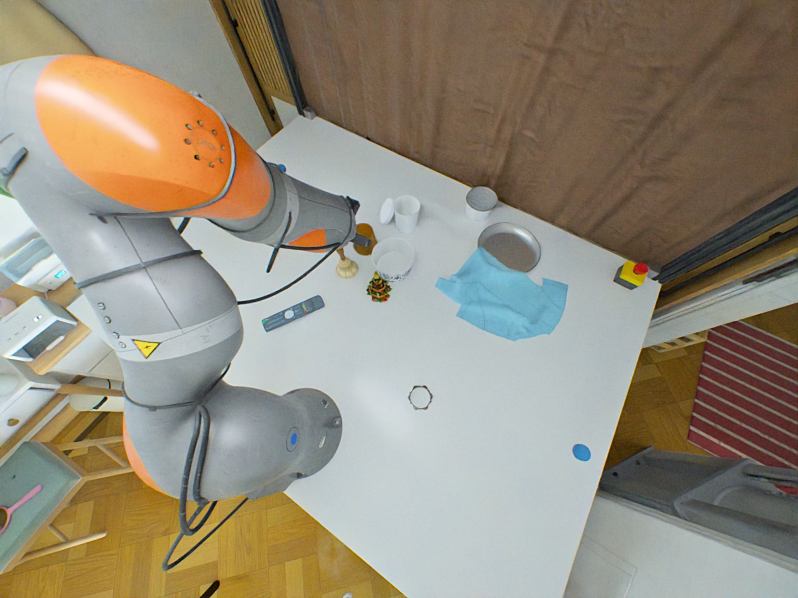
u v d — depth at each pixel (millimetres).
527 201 1057
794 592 450
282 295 949
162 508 1468
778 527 809
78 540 1304
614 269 992
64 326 1057
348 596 1298
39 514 1080
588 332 901
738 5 497
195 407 394
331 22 926
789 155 606
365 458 760
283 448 428
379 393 826
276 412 436
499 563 674
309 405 683
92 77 207
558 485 737
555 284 965
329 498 724
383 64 944
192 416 388
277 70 1421
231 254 1011
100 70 210
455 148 1048
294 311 904
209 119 257
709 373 1742
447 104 934
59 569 1370
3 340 957
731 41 535
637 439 1602
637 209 865
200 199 274
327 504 719
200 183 260
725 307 1042
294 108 1586
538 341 889
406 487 734
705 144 665
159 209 271
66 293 1121
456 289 915
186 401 359
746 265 930
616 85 667
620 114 702
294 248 522
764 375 1738
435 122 999
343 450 767
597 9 591
